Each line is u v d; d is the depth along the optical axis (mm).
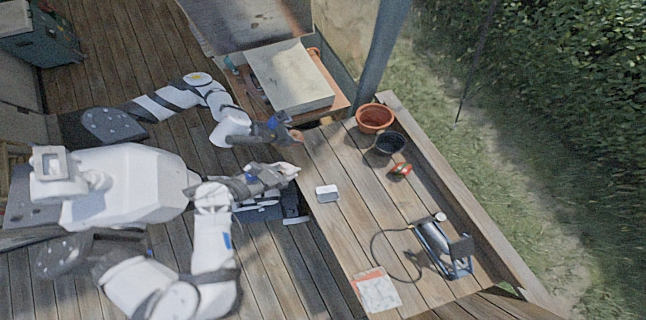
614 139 2128
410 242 855
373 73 892
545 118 2409
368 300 781
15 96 1858
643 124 1762
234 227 1691
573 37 1824
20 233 1452
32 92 2010
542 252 2050
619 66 1696
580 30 1853
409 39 2850
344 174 944
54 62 2130
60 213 459
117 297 365
